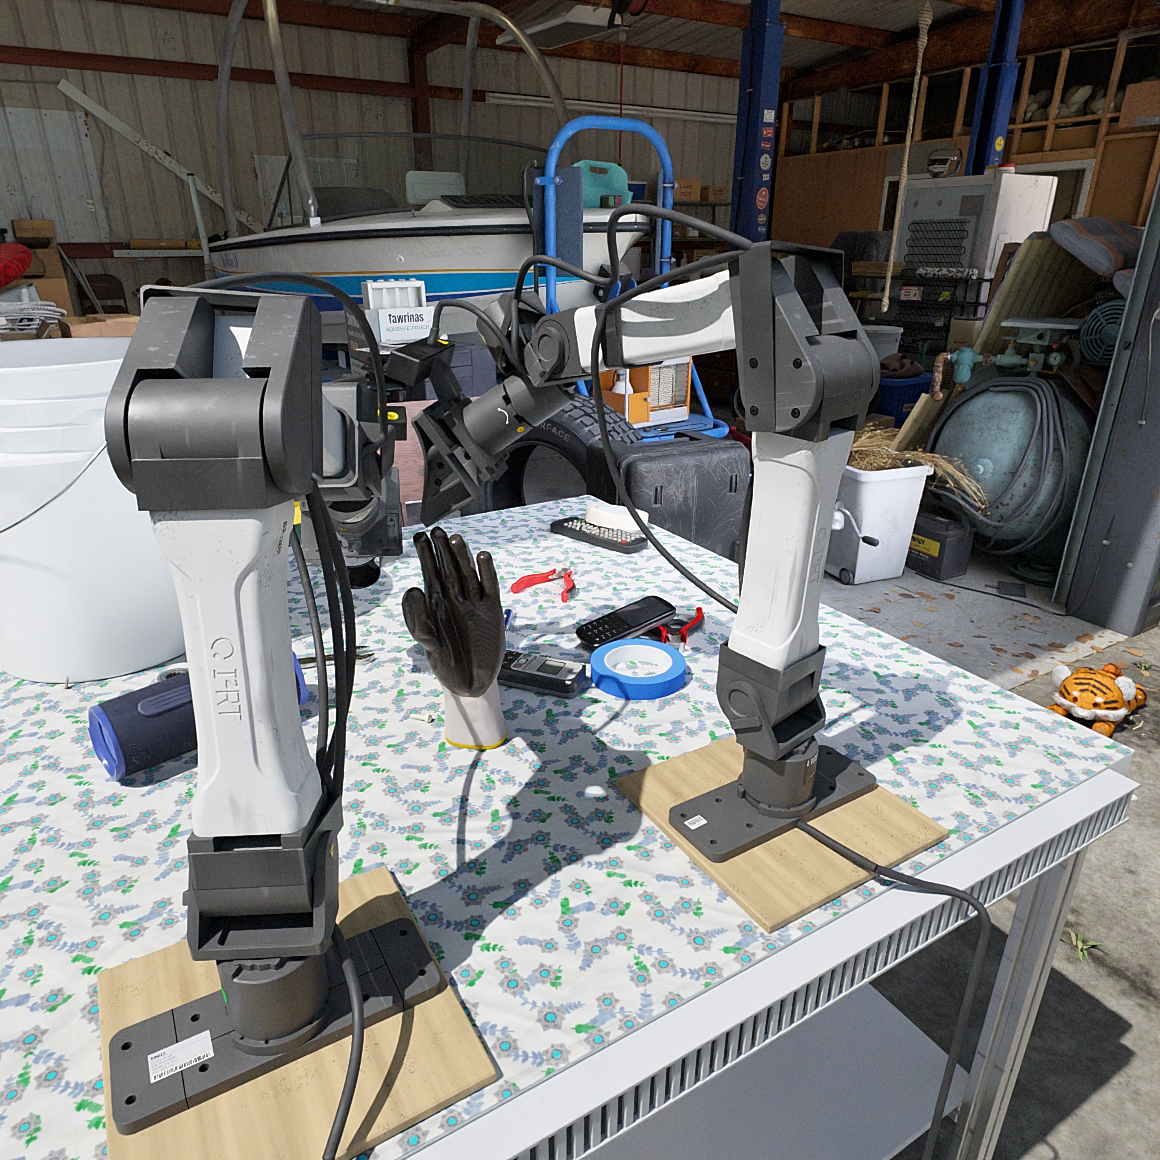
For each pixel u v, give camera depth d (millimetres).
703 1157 997
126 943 606
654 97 11541
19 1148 469
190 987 559
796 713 732
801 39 11050
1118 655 2692
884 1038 1145
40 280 6165
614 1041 535
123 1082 485
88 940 609
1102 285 3503
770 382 572
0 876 671
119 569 934
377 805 754
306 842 482
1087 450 2937
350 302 599
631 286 3709
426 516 862
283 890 481
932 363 6352
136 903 643
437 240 3938
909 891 657
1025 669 2606
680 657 976
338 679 524
